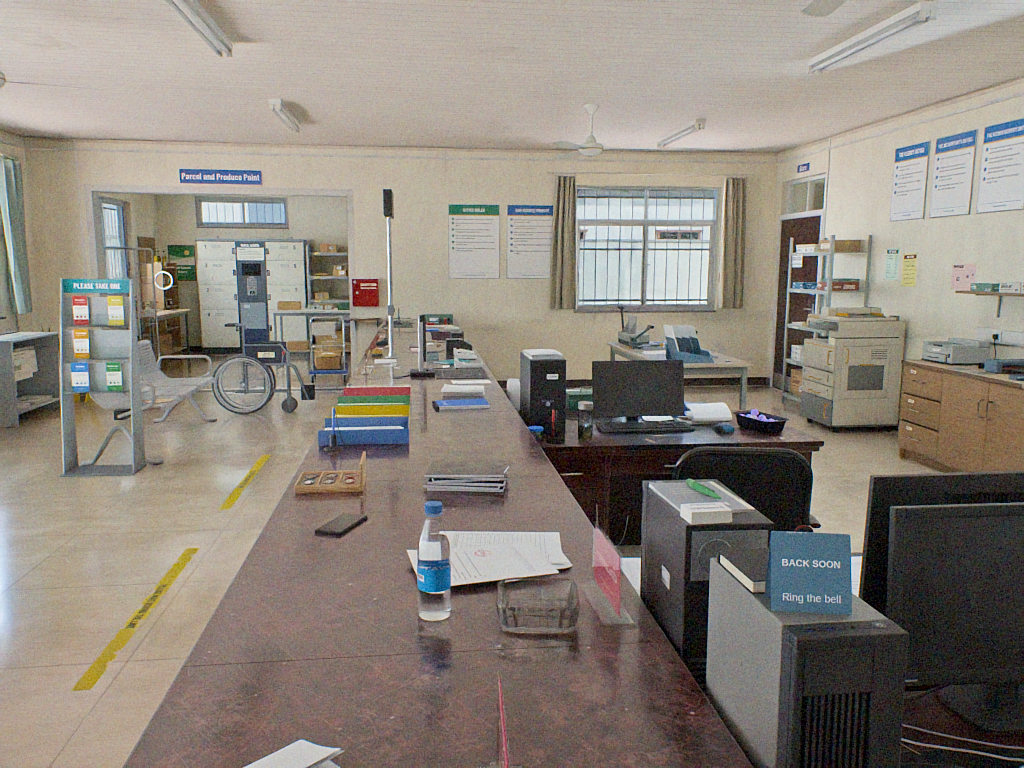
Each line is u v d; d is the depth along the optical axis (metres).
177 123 8.157
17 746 2.684
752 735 1.181
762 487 2.879
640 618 1.592
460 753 1.156
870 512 1.620
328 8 4.424
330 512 2.257
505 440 3.173
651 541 1.648
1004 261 6.298
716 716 1.253
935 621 1.402
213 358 13.240
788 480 2.865
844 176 8.588
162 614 3.657
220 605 1.650
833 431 7.579
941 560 1.392
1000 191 6.323
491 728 1.217
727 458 2.865
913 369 6.407
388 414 3.609
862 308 7.628
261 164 9.492
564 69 5.775
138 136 9.043
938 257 7.073
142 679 3.095
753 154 10.093
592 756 1.150
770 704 1.121
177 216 13.827
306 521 2.179
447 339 6.286
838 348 7.413
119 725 2.794
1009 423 5.396
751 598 1.173
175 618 3.616
